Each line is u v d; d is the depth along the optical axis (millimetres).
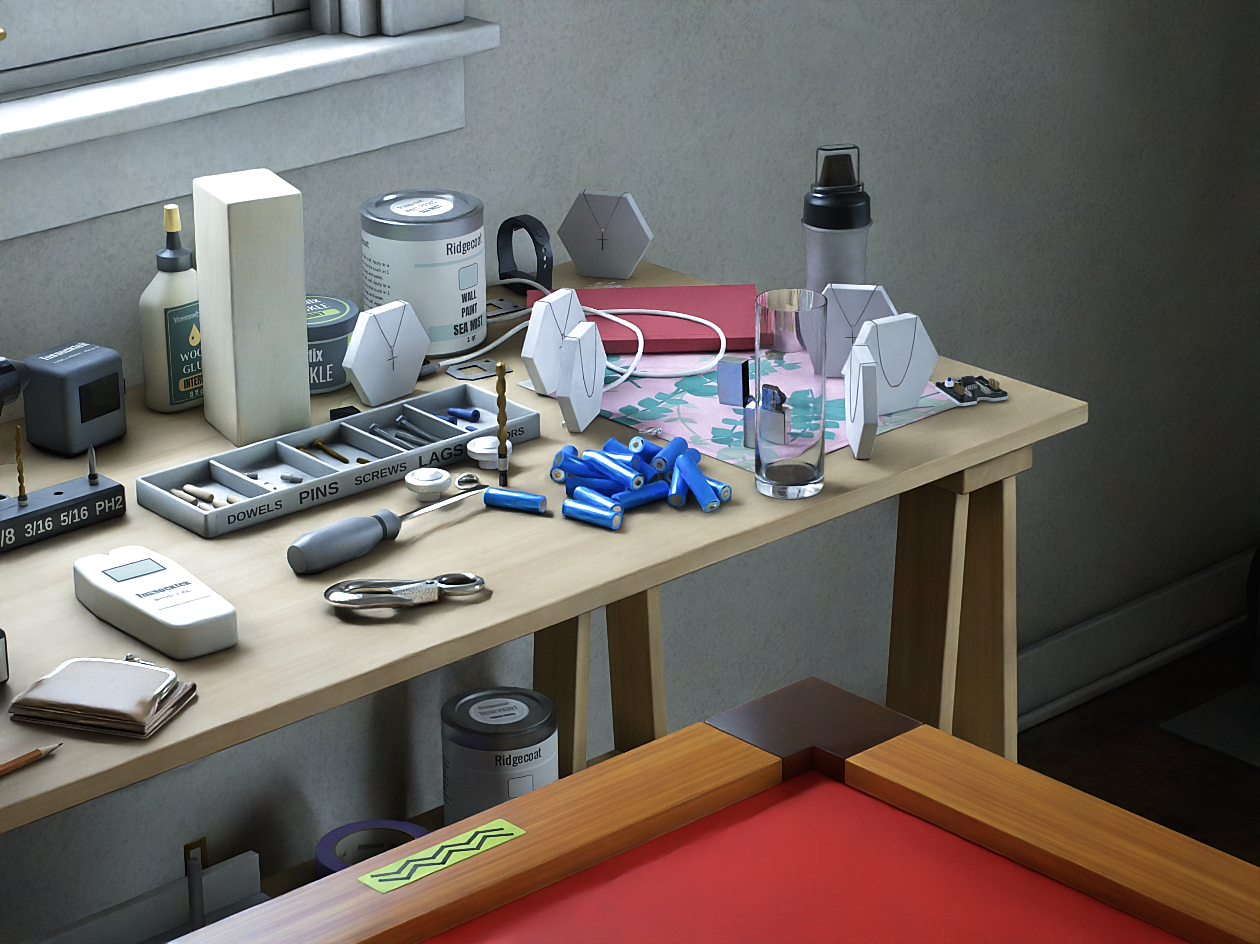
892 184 3502
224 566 2432
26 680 2247
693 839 2084
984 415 2720
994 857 2058
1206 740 3848
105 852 2995
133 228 2830
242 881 2934
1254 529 4160
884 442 2663
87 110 2723
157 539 2482
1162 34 3757
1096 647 3962
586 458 2578
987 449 2668
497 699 3065
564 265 3110
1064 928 1974
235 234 2595
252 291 2619
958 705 2886
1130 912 1986
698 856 2063
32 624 2336
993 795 2097
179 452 2654
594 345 2698
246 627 2328
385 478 2580
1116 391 3879
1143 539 3998
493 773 3005
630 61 3187
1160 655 4043
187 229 2871
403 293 2839
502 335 2920
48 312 2792
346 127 2945
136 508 2541
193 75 2829
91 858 2985
